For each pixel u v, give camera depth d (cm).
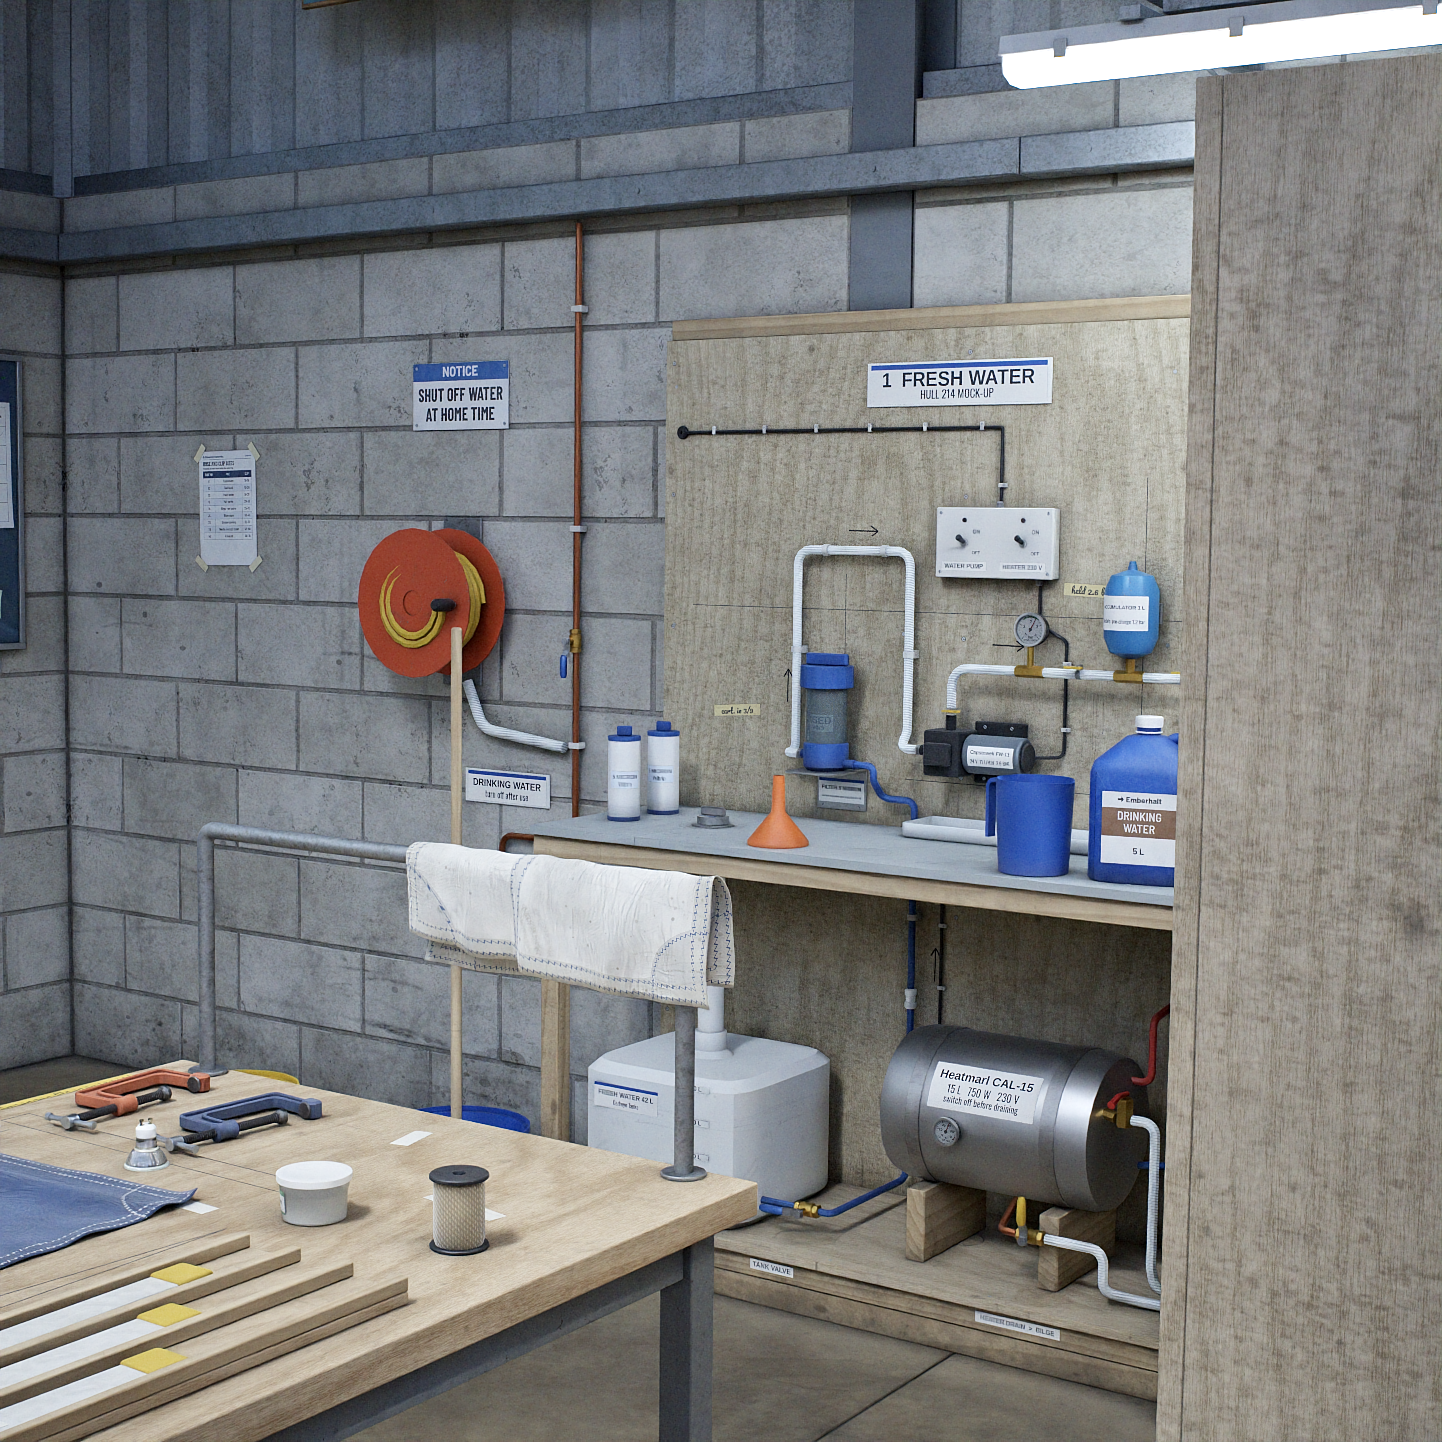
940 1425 371.8
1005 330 435.1
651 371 492.5
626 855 439.9
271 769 569.1
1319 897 135.5
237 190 562.4
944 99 446.8
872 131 456.8
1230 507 137.2
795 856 415.7
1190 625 139.2
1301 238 133.5
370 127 559.7
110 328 592.9
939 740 437.5
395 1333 194.3
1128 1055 430.1
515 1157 249.2
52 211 598.4
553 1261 214.0
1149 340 418.1
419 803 540.3
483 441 521.3
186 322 576.0
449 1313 199.5
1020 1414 376.8
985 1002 447.3
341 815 555.5
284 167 557.9
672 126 485.4
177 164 579.9
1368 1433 135.8
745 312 477.3
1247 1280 139.8
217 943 584.4
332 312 546.2
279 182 553.8
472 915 253.9
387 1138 256.2
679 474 481.8
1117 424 423.0
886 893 406.4
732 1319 421.0
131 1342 184.2
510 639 520.6
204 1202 231.0
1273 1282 138.8
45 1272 208.6
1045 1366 394.2
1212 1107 140.4
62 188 624.6
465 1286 206.6
